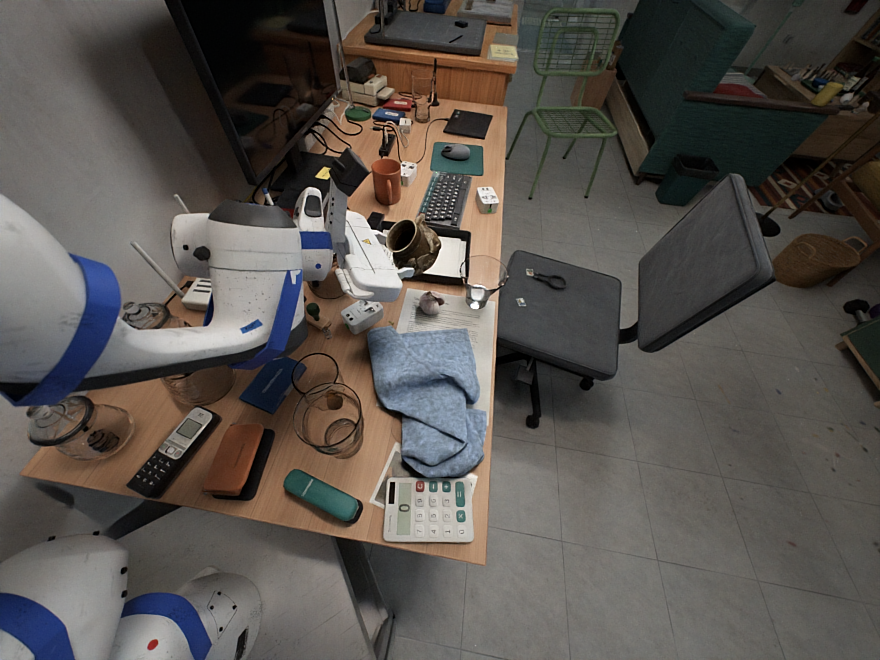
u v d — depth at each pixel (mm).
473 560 456
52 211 492
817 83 2499
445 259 790
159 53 613
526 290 1151
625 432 1340
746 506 1203
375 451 533
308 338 651
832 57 3684
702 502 1203
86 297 192
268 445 523
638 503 1190
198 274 389
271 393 564
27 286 163
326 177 949
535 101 3222
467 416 563
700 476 1255
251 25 623
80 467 500
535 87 3428
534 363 1371
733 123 2014
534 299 1136
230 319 334
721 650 975
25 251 162
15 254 158
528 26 4729
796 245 1767
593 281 1188
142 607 384
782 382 1513
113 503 667
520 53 4031
